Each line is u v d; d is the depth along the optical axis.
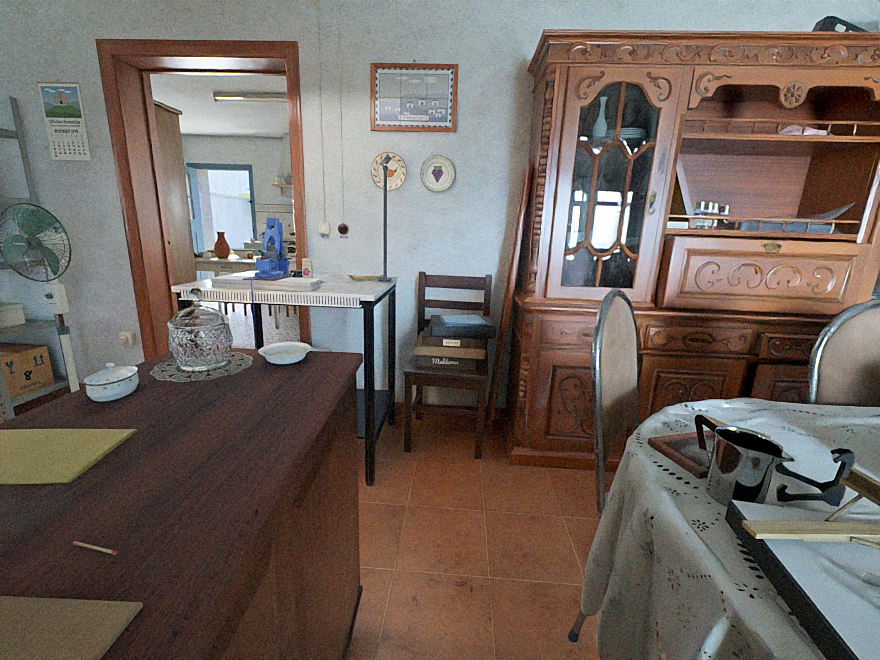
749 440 0.644
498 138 2.108
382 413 2.021
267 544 0.501
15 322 2.339
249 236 10.149
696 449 0.760
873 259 1.748
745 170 2.041
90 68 2.153
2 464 0.498
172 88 4.116
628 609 0.669
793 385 1.780
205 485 0.476
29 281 2.475
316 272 2.346
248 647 0.448
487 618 1.208
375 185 2.205
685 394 1.854
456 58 2.030
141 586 0.342
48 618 0.307
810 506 0.626
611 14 1.942
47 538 0.389
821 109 1.955
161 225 2.519
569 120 1.692
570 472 1.966
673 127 1.673
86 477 0.483
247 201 9.976
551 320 1.832
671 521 0.579
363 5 1.999
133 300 2.462
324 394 0.746
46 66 2.164
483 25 1.987
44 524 0.407
